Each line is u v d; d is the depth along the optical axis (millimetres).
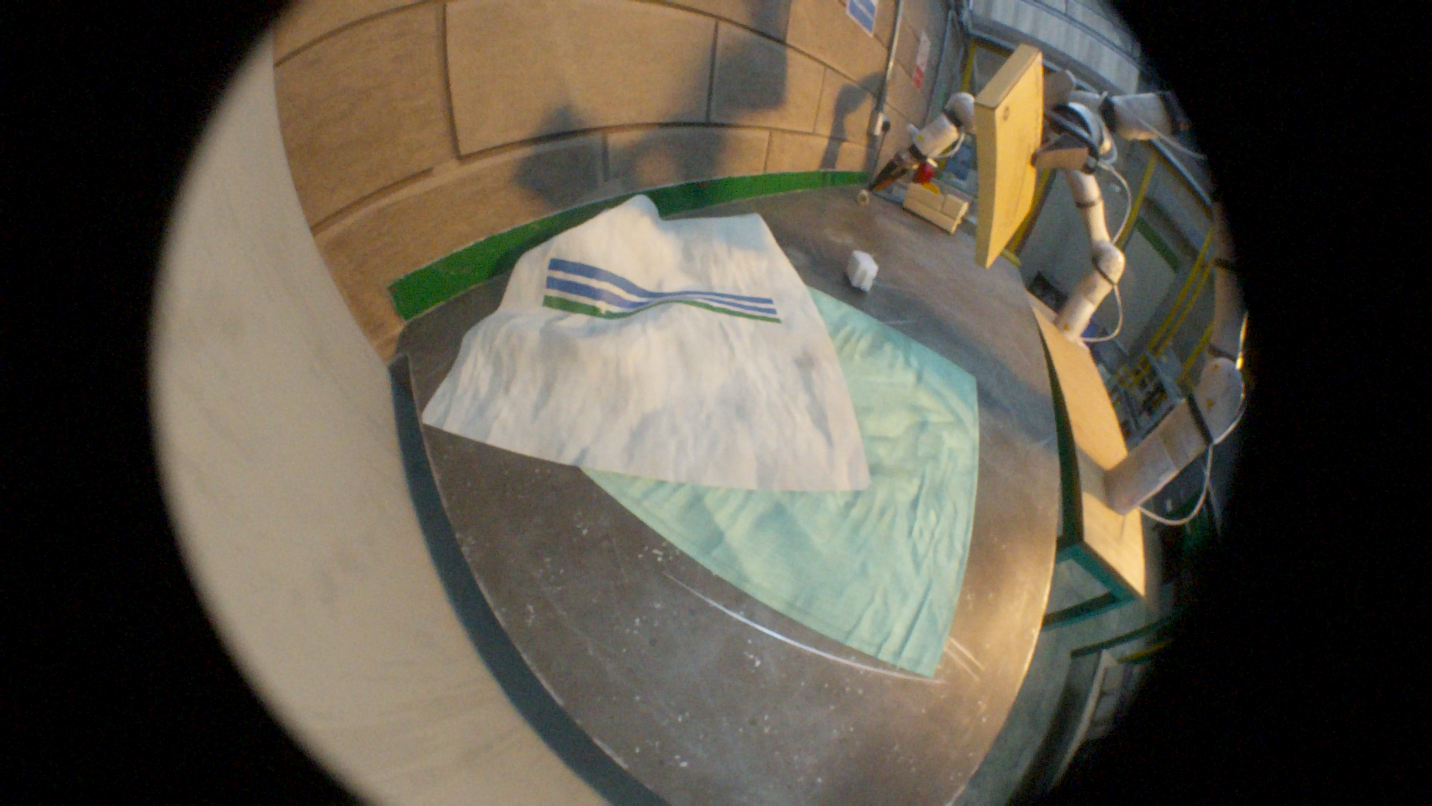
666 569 161
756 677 118
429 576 151
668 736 91
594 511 181
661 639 132
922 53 728
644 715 99
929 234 694
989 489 197
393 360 300
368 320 247
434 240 271
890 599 145
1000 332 385
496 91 215
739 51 367
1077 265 1322
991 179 137
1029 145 119
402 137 173
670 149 435
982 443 232
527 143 289
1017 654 91
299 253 117
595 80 282
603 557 162
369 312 244
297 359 102
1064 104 108
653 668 120
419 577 138
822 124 646
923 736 72
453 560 205
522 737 87
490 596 132
